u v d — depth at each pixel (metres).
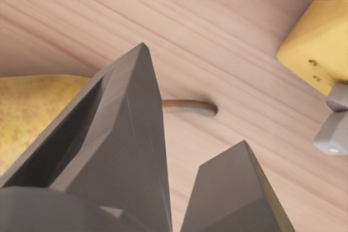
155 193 0.090
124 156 0.089
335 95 0.276
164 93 0.315
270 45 0.309
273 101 0.314
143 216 0.083
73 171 0.080
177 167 0.321
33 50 0.315
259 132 0.316
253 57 0.311
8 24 0.313
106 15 0.310
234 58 0.311
